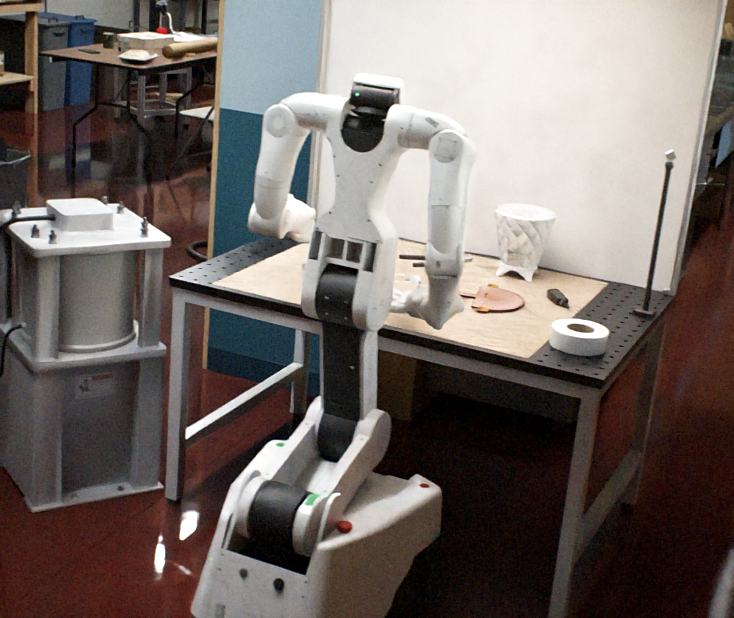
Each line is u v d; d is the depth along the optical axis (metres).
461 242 3.054
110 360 3.864
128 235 3.845
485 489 4.324
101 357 3.844
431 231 3.036
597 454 4.682
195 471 4.257
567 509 3.436
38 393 3.783
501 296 3.851
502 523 4.100
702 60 3.860
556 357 3.413
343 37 4.337
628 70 3.952
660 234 3.769
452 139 3.031
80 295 3.804
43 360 3.762
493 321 3.651
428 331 3.518
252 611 3.157
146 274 3.857
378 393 4.838
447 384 4.839
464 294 3.836
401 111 3.096
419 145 3.092
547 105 4.089
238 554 3.179
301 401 4.722
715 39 3.799
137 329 4.096
